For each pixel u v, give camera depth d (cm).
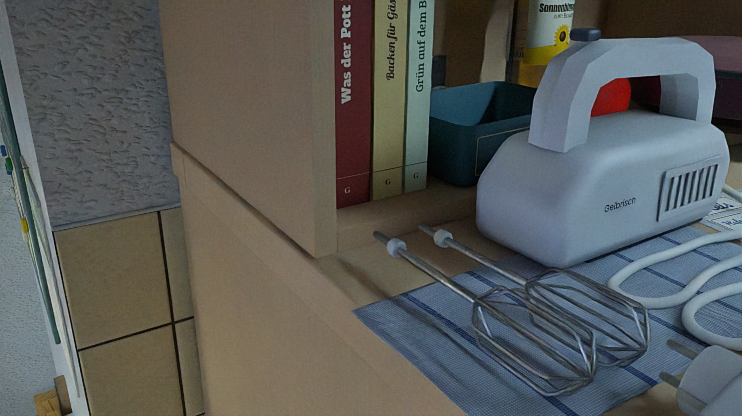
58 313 85.6
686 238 46.9
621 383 30.9
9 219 185.1
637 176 41.6
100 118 66.9
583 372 28.2
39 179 68.0
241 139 51.7
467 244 46.3
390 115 47.5
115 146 68.7
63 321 81.6
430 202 49.1
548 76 42.0
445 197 50.1
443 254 44.7
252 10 44.4
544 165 41.6
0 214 183.3
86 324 72.7
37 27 61.0
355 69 44.5
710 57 47.0
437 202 49.1
